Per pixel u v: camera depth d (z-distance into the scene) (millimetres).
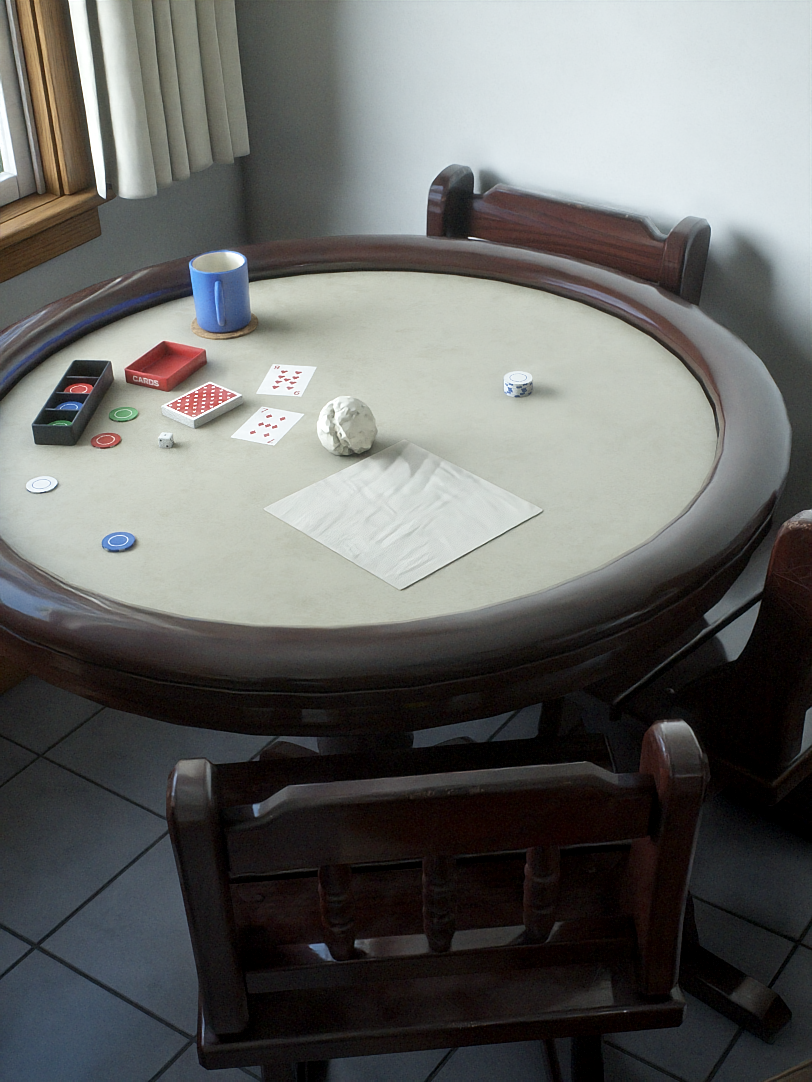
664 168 2484
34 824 2589
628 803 1440
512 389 2171
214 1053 1617
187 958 2341
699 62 2368
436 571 1834
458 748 1981
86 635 1705
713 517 1843
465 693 1681
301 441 2095
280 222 3008
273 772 1955
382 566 1844
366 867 1824
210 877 1442
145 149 2587
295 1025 1632
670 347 2276
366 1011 1644
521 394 2174
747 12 2289
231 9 2639
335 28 2723
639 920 1573
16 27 2508
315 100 2822
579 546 1868
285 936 1733
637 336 2318
